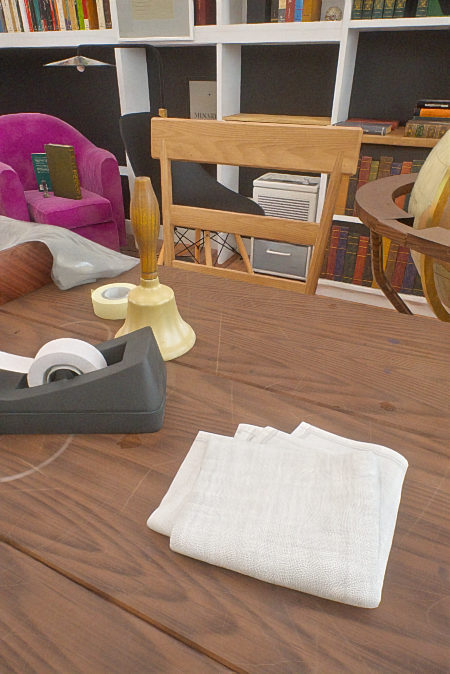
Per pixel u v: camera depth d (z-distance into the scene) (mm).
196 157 894
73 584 234
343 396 370
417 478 296
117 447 319
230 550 234
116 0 2090
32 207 2141
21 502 279
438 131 1660
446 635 214
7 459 309
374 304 2107
